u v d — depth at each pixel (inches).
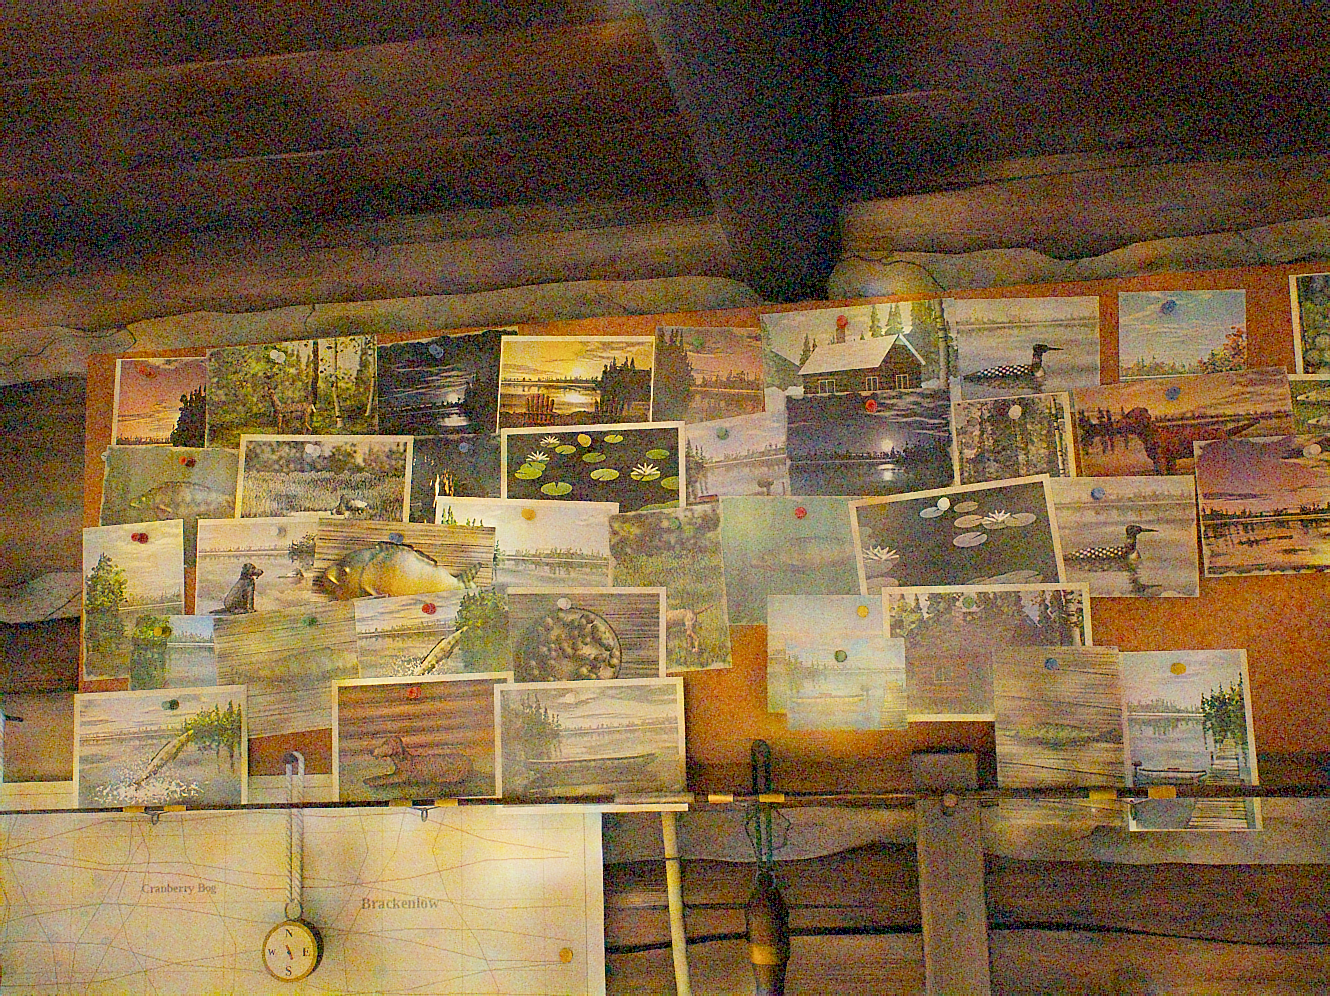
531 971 39.84
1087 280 38.95
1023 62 34.38
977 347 39.18
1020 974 38.01
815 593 38.94
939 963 36.26
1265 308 38.02
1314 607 36.81
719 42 24.85
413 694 39.94
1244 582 37.19
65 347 46.68
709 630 39.29
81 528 44.78
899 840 40.20
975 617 38.03
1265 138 39.85
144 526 42.75
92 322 46.19
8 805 43.26
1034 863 38.98
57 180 40.40
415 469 41.52
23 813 40.88
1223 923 37.32
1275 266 38.12
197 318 45.50
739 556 39.45
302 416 42.40
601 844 39.97
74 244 45.95
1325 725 36.39
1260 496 37.24
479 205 43.46
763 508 39.51
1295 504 37.06
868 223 41.63
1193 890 37.81
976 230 41.24
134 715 41.87
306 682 41.11
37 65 32.90
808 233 36.81
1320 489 37.01
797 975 39.04
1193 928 37.40
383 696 40.59
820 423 39.58
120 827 42.54
